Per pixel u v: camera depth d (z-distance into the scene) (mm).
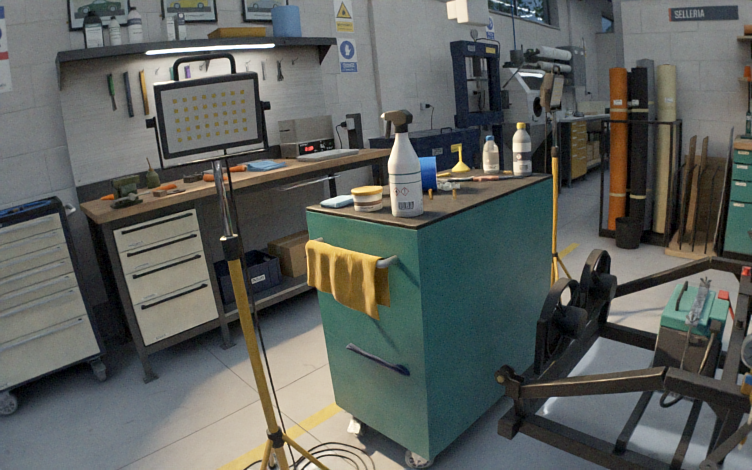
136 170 2451
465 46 3846
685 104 3134
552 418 1580
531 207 1486
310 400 1874
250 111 888
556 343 1114
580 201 4769
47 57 2020
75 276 1897
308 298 2950
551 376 1215
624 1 3221
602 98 7665
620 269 2850
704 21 2793
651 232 3477
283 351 2303
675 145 3179
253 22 2893
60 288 1848
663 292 2431
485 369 1440
